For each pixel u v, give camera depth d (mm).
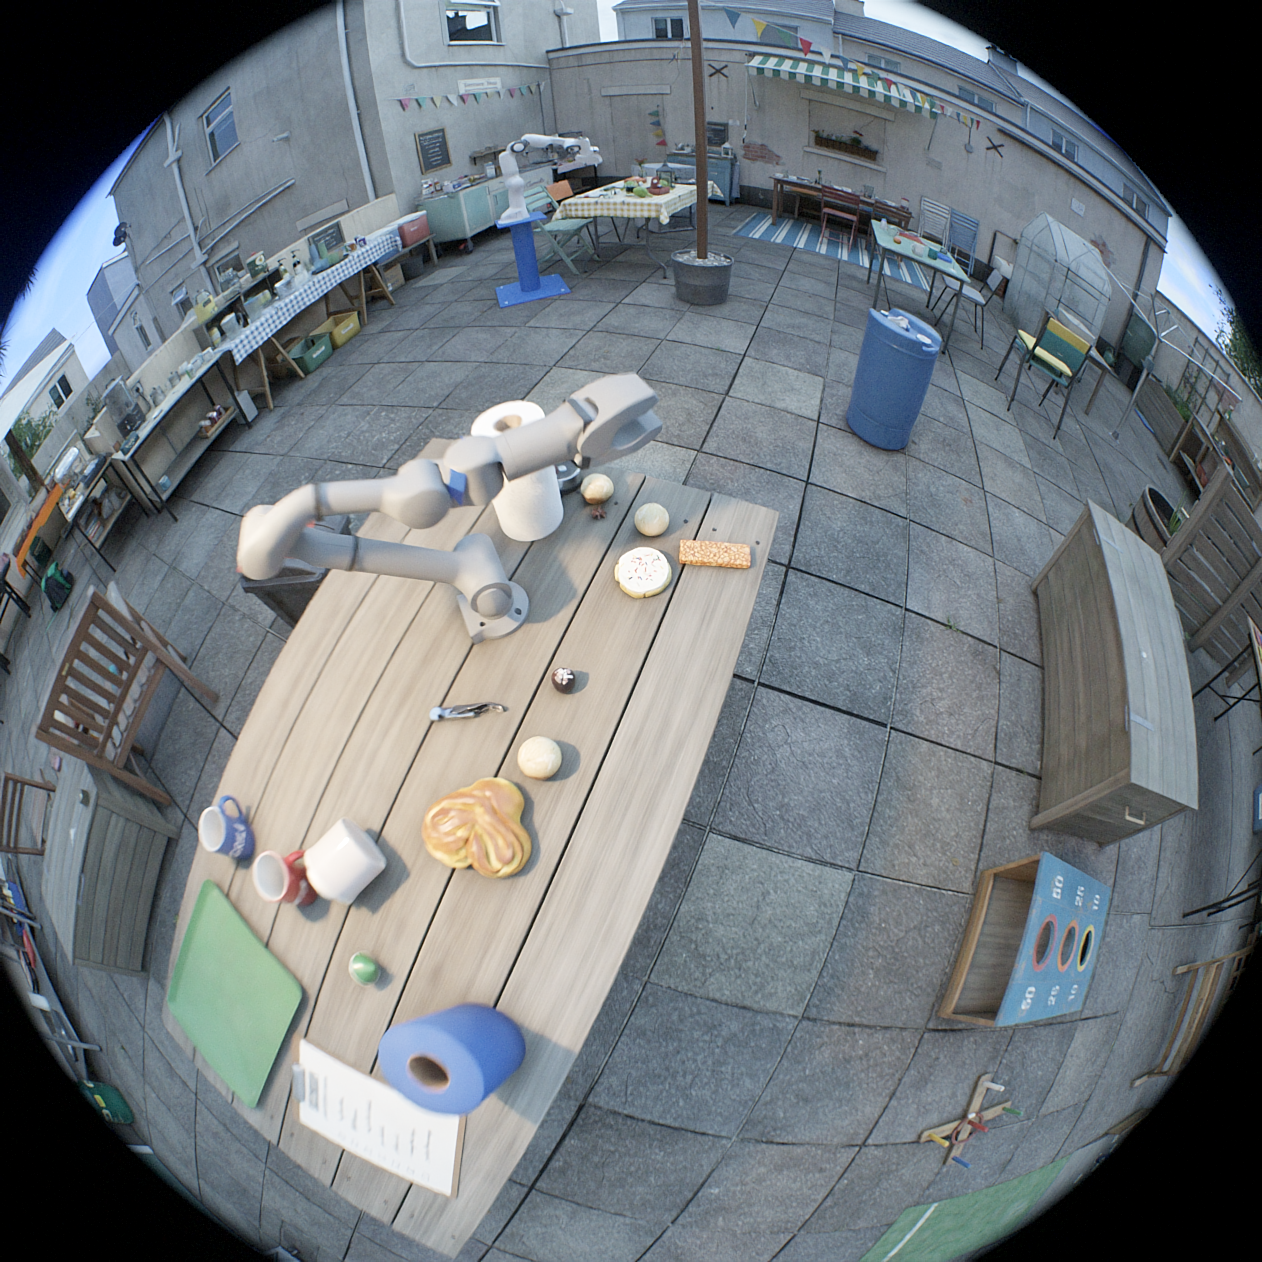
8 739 1554
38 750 1522
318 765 740
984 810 1318
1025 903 1096
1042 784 1269
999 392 2495
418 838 684
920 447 2128
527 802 708
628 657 806
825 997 1115
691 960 1218
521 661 813
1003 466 2091
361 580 914
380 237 2817
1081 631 1230
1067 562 1393
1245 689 1175
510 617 829
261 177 2492
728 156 4138
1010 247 3310
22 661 2017
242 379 2810
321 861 572
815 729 1514
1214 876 741
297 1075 444
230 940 569
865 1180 687
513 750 745
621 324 2736
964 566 1776
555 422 598
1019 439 2232
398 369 2721
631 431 650
